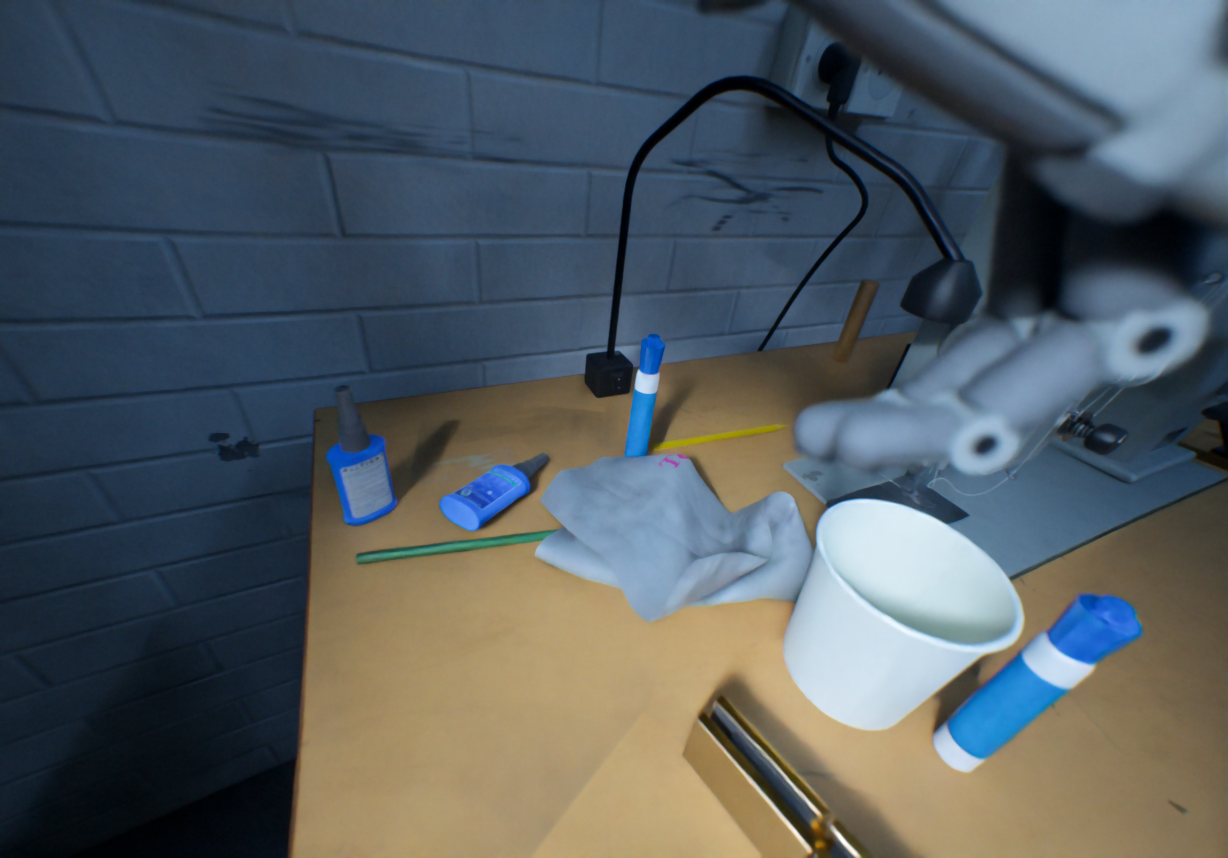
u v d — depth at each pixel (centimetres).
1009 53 6.4
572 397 54.8
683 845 22.7
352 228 47.5
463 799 23.2
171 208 41.5
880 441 10.8
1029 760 27.9
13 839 70.7
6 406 44.3
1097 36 6.1
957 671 23.8
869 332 94.1
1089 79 6.3
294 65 40.0
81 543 52.9
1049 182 7.3
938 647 21.7
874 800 25.2
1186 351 9.7
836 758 26.6
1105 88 6.3
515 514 38.9
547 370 66.5
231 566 61.7
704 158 59.7
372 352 54.8
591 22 47.1
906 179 31.9
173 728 72.1
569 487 38.8
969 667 32.1
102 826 76.5
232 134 40.6
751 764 22.5
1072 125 6.7
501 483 38.2
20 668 57.8
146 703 67.6
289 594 67.9
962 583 27.6
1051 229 10.6
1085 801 26.7
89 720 65.3
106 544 54.0
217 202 42.4
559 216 55.8
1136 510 48.3
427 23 42.0
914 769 26.6
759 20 53.8
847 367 70.2
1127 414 51.9
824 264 78.7
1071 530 44.6
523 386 55.6
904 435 10.8
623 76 50.8
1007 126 7.1
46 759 65.9
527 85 47.5
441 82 44.5
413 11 41.3
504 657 29.1
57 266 40.8
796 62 54.5
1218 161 6.7
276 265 46.5
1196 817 27.0
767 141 62.2
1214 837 26.4
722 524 39.6
